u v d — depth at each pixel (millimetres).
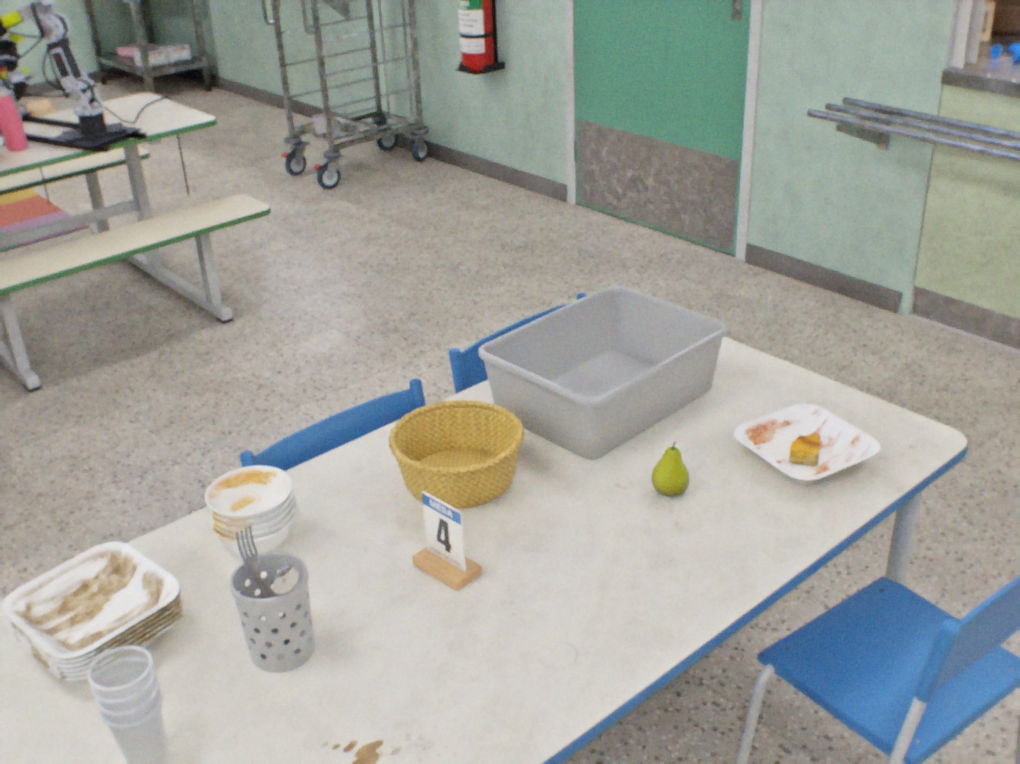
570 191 4919
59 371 3678
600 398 1824
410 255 4470
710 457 1906
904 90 3517
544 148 4961
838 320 3797
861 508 1756
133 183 4156
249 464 1892
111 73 7540
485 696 1425
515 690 1433
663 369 1926
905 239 3710
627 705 1410
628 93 4448
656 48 4251
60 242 4769
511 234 4635
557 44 4660
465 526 1755
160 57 6945
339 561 1687
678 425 2004
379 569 1666
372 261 4429
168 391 3524
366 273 4322
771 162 4025
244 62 6831
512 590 1612
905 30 3440
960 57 3359
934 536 2708
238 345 3800
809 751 2126
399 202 5048
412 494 1824
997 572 2576
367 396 3446
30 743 1377
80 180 5549
